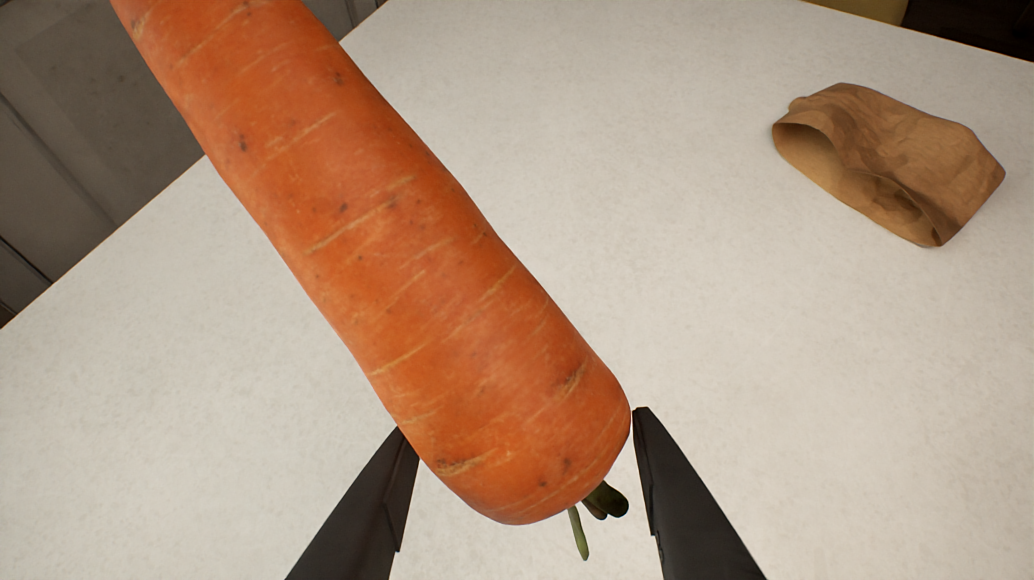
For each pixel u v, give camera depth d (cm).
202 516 44.4
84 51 79.8
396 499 17.1
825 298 53.2
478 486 16.7
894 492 44.1
